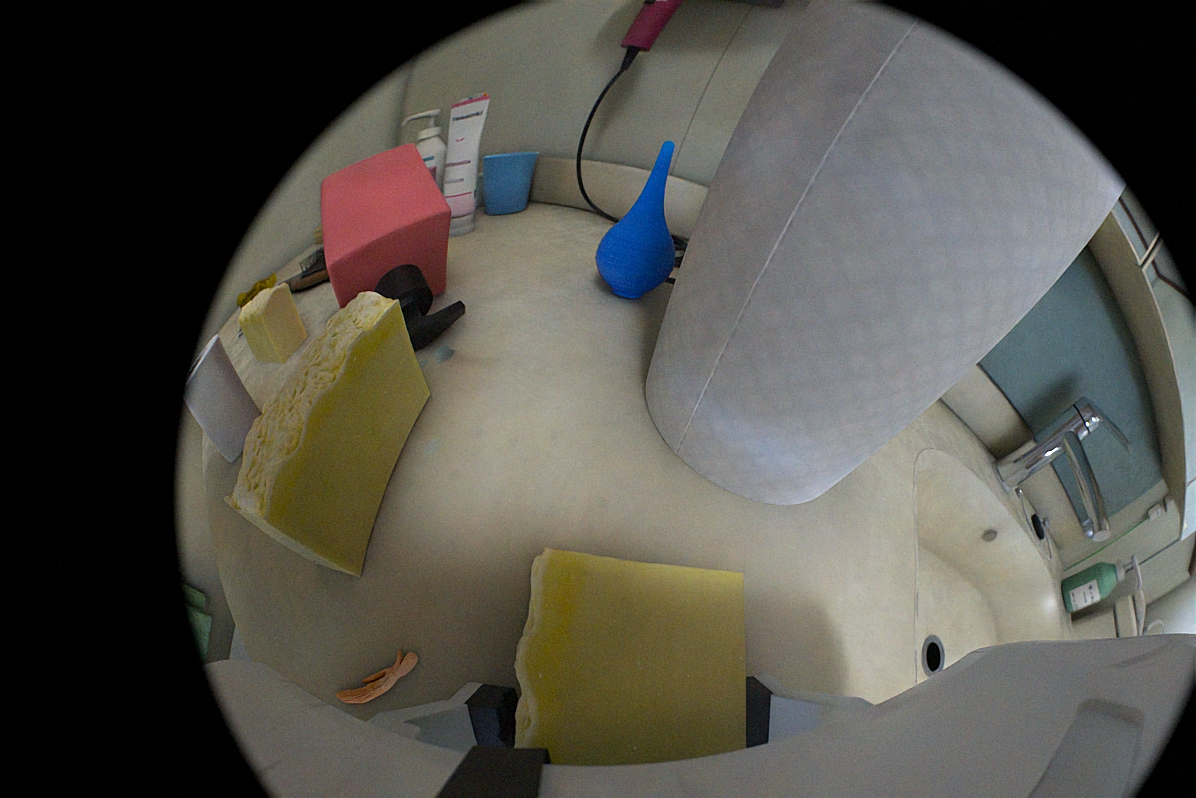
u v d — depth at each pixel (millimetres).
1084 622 341
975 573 351
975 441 322
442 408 107
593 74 108
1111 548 281
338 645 50
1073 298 124
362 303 51
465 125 78
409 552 79
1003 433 303
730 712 65
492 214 223
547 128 179
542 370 135
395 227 62
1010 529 284
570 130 185
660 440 138
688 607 75
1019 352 221
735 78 112
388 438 80
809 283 61
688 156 212
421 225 75
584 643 63
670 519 121
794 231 54
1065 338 165
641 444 133
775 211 53
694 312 91
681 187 237
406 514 84
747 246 64
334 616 54
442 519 89
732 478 129
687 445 128
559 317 158
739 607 79
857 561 144
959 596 359
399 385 81
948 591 356
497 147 194
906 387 76
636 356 160
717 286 78
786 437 102
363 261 60
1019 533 281
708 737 61
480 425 111
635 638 67
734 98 137
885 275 51
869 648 122
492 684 73
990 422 305
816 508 150
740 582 83
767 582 122
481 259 170
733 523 130
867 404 83
